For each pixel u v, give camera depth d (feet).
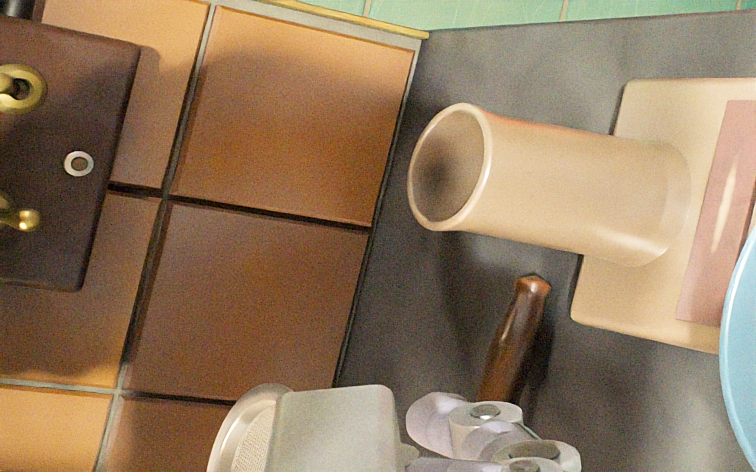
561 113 2.033
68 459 2.189
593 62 1.996
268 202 2.291
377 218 2.391
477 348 2.082
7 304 2.123
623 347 1.820
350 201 2.354
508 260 2.064
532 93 2.102
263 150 2.278
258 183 2.280
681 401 1.714
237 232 2.273
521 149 1.583
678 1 2.667
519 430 0.850
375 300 2.346
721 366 1.365
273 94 2.276
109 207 2.175
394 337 2.275
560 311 1.941
